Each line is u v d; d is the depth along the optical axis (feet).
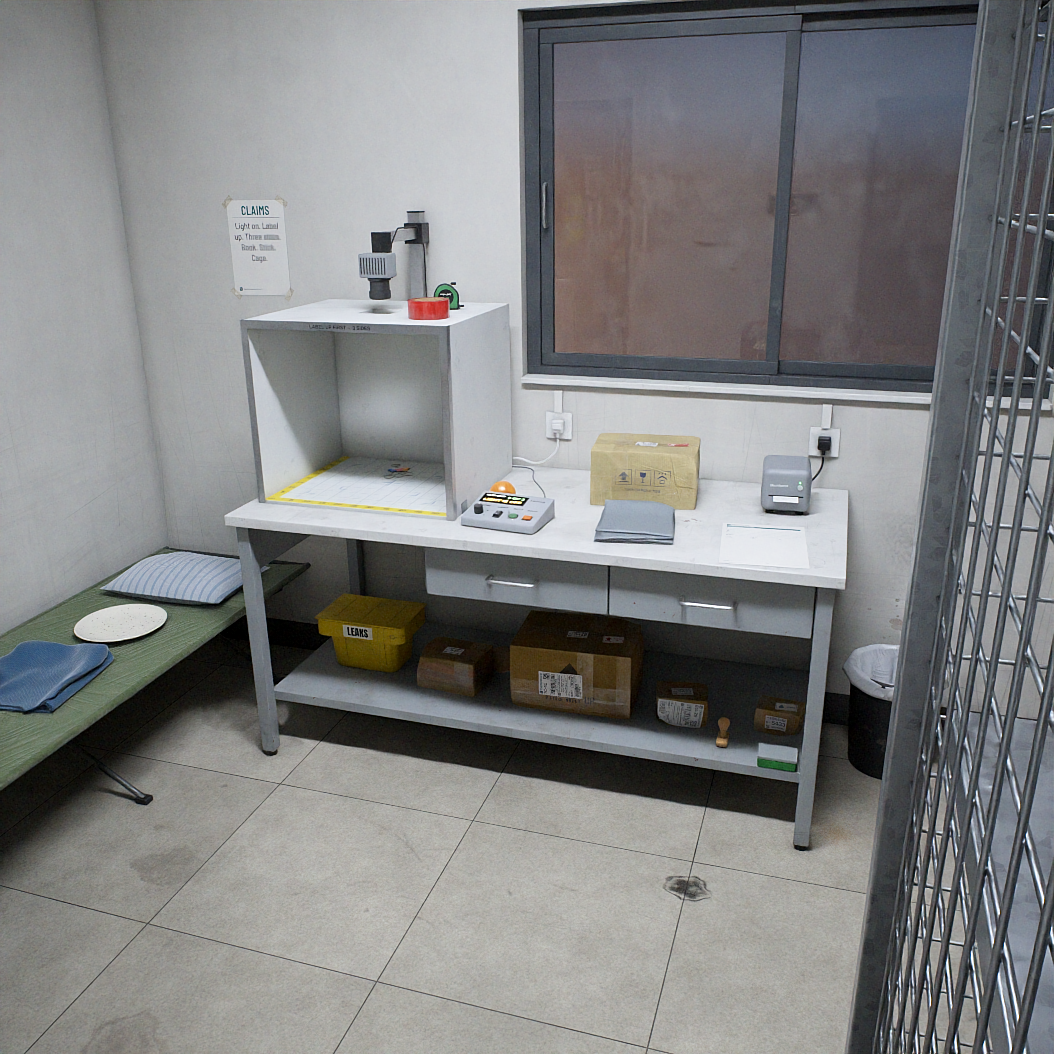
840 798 8.982
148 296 11.064
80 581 10.728
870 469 9.254
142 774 9.492
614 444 9.070
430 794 9.134
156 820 8.798
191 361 11.172
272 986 6.952
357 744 9.963
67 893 7.889
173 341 11.158
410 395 10.164
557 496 9.298
